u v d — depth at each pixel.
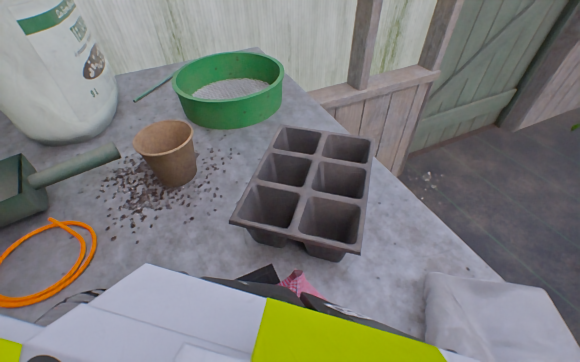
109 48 0.764
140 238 0.353
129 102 0.594
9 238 0.360
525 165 1.699
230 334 0.051
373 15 0.925
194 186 0.414
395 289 0.297
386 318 0.277
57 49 0.412
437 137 1.801
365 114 1.213
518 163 1.713
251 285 0.097
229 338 0.050
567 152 1.768
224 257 0.331
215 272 0.318
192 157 0.402
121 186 0.419
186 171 0.402
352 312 0.098
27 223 0.376
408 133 1.434
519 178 1.625
